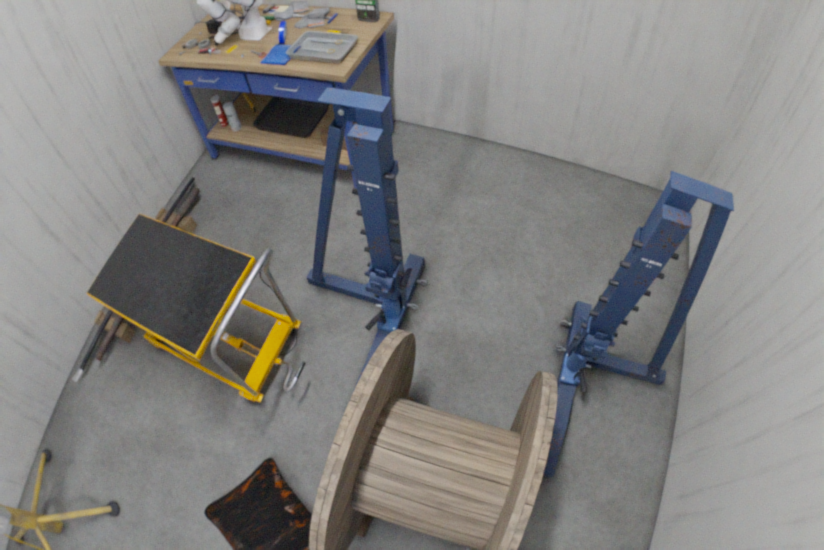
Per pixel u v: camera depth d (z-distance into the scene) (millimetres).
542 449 1211
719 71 1932
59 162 1849
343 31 2206
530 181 2812
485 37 2336
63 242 2021
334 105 1335
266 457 2045
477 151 2938
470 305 2416
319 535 1223
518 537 1110
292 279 2511
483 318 2379
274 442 2082
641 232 1361
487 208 2714
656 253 1268
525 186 2793
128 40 2005
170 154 2704
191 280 1784
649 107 2319
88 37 1731
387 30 2486
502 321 2369
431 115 2968
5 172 1524
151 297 1747
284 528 1764
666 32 1897
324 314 2407
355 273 2521
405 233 2639
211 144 2879
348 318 2394
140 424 2103
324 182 1615
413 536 1869
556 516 1888
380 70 2582
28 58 1429
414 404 1613
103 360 2275
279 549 1723
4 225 1596
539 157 2911
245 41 2221
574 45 2185
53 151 1787
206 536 1840
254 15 2124
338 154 1483
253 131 2789
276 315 2244
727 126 2178
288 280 2508
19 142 1556
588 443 2048
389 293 1917
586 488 1943
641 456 1997
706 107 2148
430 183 2813
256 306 2269
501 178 2825
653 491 1907
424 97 2854
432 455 1420
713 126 2224
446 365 2263
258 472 1935
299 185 2833
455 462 1407
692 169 2541
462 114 2876
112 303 1736
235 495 1856
